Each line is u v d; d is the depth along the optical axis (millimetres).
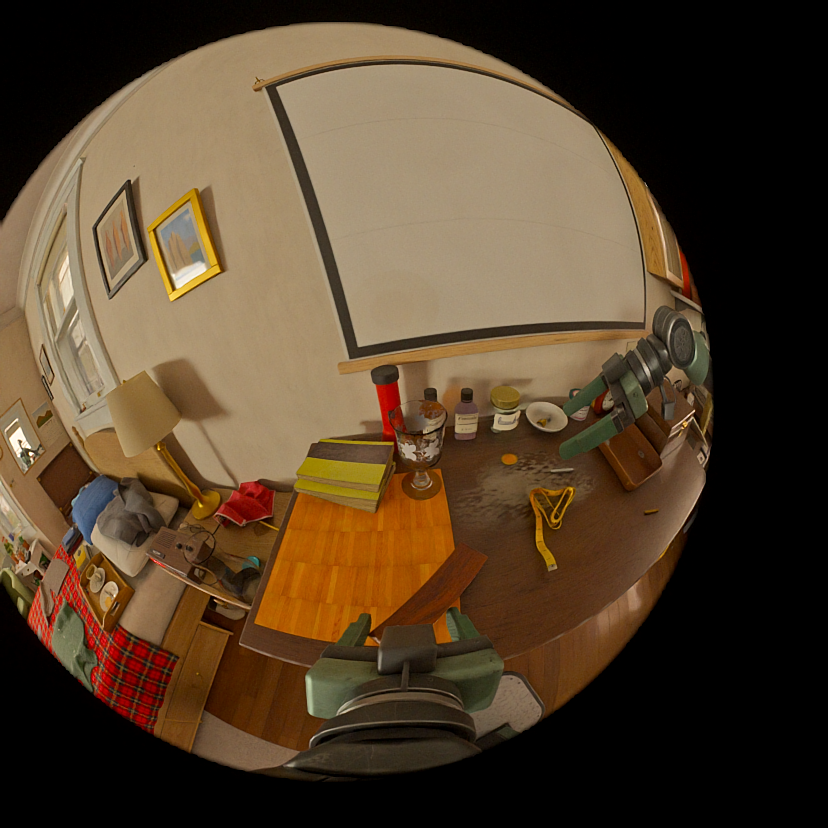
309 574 287
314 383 530
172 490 856
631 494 138
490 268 322
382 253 354
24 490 584
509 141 146
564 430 344
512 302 342
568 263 255
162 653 315
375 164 261
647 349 82
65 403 978
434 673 53
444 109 145
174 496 887
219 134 229
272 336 487
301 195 313
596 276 234
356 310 417
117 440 779
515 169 187
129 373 631
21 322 615
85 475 1287
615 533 121
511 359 414
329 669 70
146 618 386
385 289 387
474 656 57
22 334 665
